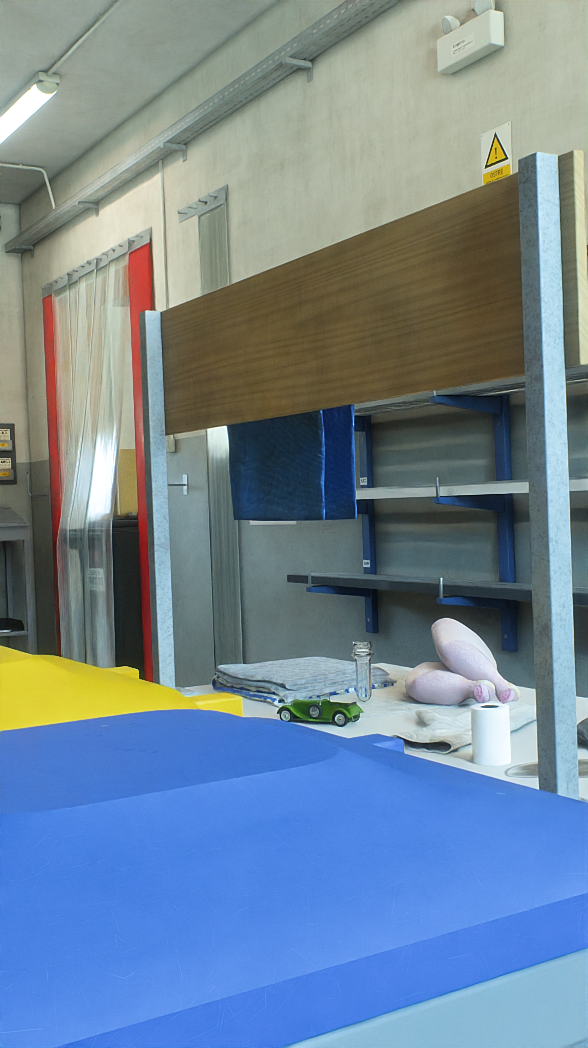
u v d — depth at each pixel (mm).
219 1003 477
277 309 1399
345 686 1628
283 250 5006
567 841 609
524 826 626
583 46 3457
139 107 6201
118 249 6490
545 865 592
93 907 514
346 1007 511
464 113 3938
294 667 1708
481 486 3572
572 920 583
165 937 492
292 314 1369
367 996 517
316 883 548
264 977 492
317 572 4877
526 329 990
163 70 5690
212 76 5504
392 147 4298
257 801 617
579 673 3581
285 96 4938
